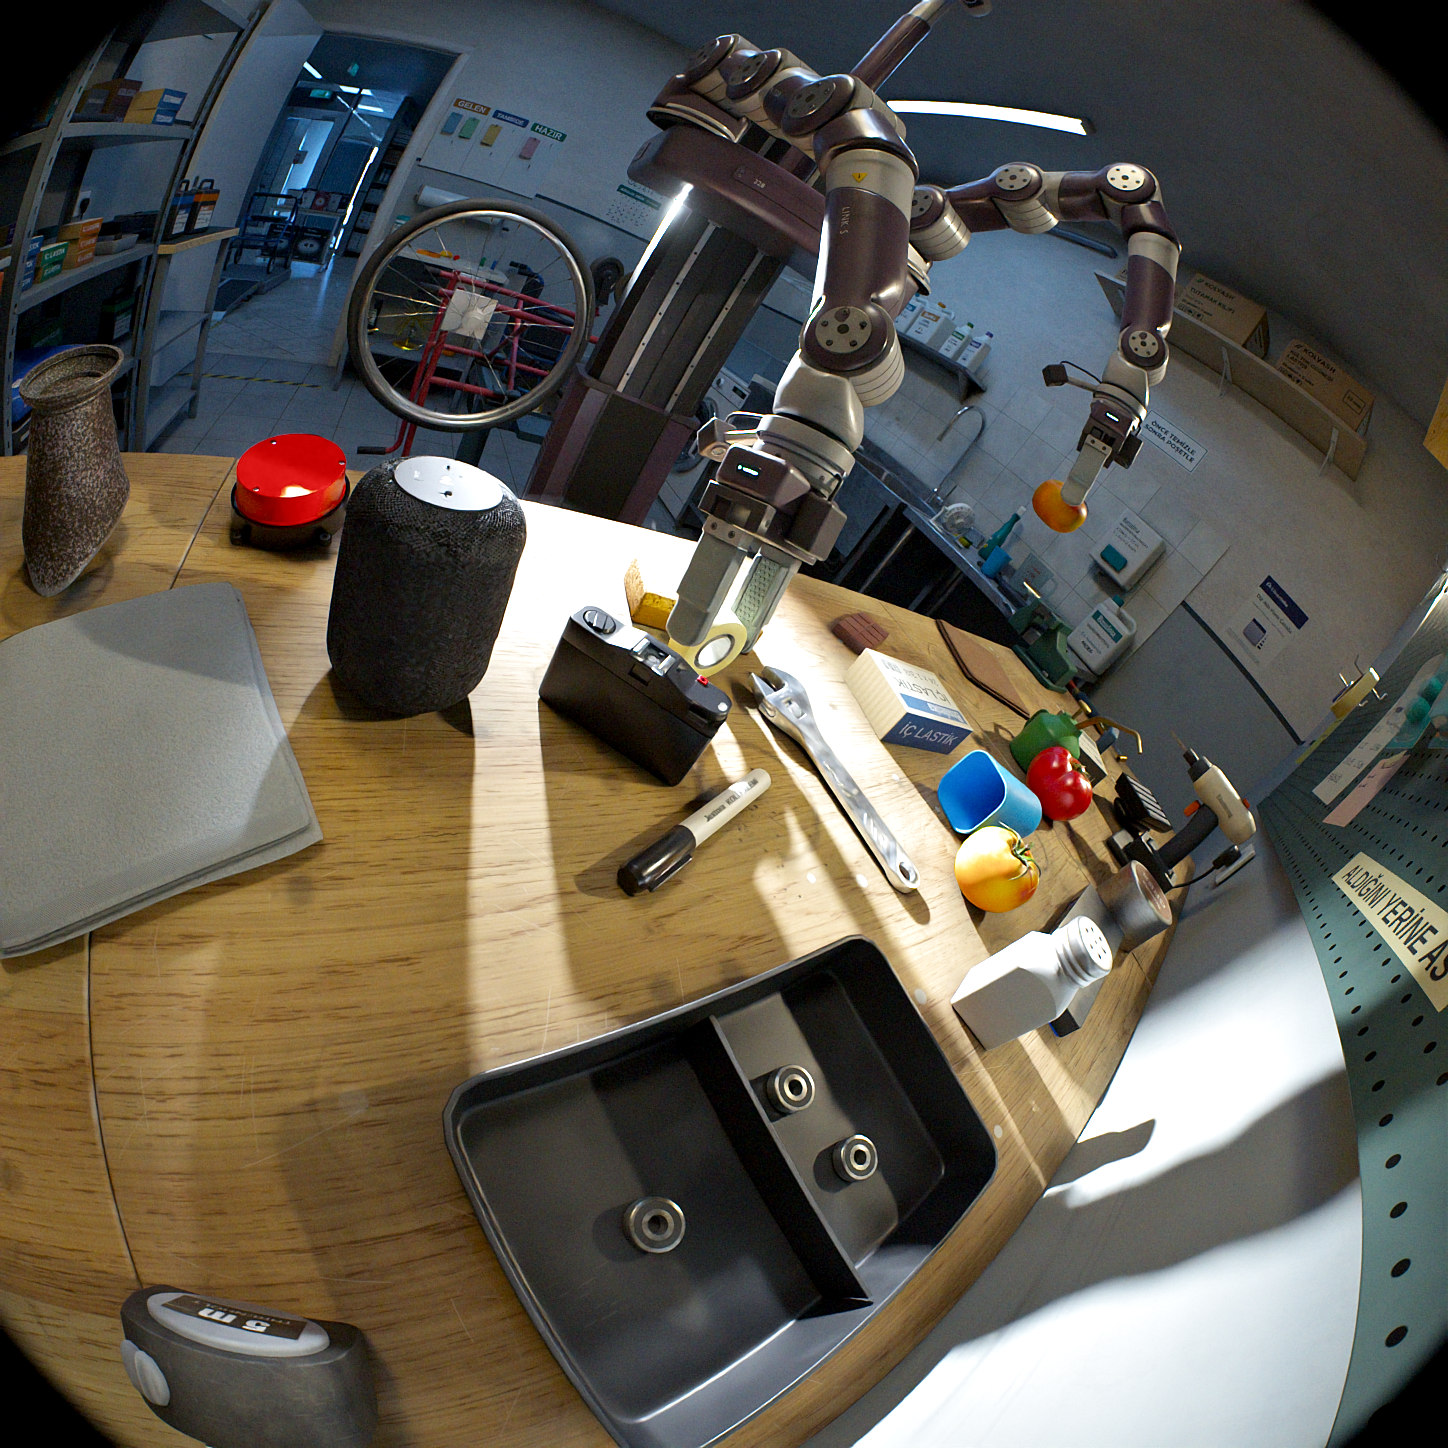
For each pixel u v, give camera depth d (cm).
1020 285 188.1
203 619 19.9
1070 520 54.6
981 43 74.3
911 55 100.6
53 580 14.5
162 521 22.2
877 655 52.9
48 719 11.8
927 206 54.3
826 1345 12.0
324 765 21.2
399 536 18.3
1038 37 57.0
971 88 105.4
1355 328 67.3
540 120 170.4
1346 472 96.8
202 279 131.0
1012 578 207.0
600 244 249.9
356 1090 14.0
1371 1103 7.5
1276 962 28.7
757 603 40.9
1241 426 127.6
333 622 21.5
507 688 30.6
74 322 58.0
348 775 21.6
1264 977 28.5
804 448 32.4
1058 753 59.7
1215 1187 13.2
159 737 15.5
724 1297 14.3
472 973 19.4
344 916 17.8
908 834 42.2
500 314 261.5
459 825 23.4
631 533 52.6
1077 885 53.8
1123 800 77.4
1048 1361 9.6
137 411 92.4
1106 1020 39.5
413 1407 6.7
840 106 25.2
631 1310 12.7
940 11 31.5
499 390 122.6
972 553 191.8
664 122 43.2
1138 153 84.7
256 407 171.8
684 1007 19.6
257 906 15.8
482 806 24.7
